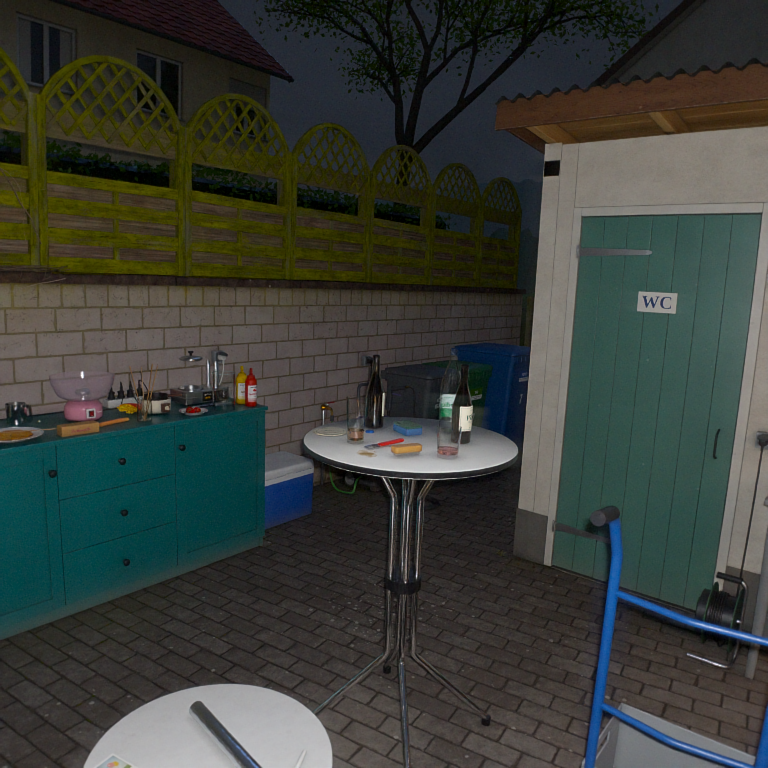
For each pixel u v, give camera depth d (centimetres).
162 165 715.6
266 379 434.7
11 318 301.7
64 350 324.2
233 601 308.3
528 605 315.3
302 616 296.7
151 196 359.5
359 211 510.7
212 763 135.7
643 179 305.9
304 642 275.1
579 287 333.3
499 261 684.4
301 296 449.6
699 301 295.9
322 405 480.0
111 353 344.8
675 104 261.8
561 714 233.0
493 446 201.8
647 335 313.2
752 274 280.2
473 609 309.7
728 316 288.5
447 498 472.4
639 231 310.3
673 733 164.3
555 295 341.9
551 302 343.8
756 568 290.5
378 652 269.9
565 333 340.1
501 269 684.5
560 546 355.5
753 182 275.5
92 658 254.7
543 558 362.0
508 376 561.1
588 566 345.7
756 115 284.8
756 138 272.7
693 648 279.5
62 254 327.9
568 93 291.5
